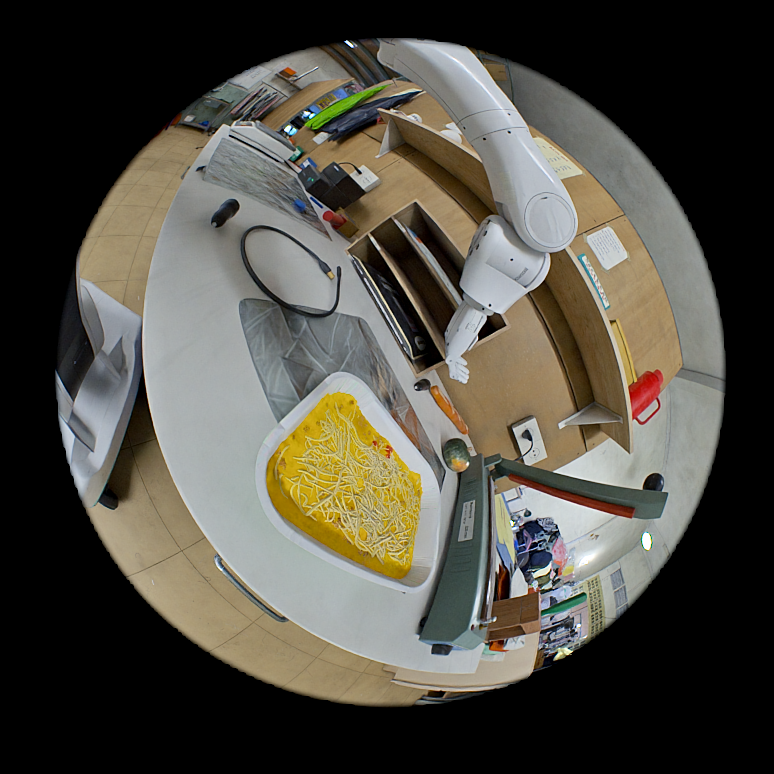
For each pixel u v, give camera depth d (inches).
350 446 6.25
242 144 8.84
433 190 23.43
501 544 24.93
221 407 4.02
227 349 4.80
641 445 65.93
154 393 2.44
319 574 3.52
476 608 3.94
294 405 6.23
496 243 7.10
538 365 22.35
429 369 17.67
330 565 3.96
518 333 22.90
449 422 21.19
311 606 2.57
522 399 23.69
